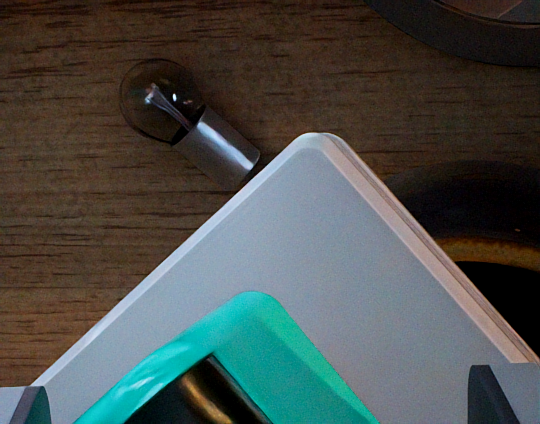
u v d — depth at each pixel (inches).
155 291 6.62
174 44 14.50
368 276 6.32
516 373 5.28
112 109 15.06
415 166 14.62
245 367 5.11
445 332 6.28
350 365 6.33
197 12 14.25
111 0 14.39
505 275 14.51
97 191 15.64
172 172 15.30
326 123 14.59
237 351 5.17
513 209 12.19
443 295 6.29
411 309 6.30
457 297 6.30
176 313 6.56
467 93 14.07
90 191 15.66
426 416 6.28
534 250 11.19
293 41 14.19
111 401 4.71
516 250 11.18
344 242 6.34
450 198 12.42
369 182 6.44
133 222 15.75
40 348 17.00
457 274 6.70
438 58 13.94
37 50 14.88
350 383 6.33
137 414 4.72
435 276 6.30
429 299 6.29
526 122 14.09
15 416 5.16
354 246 6.33
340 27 14.00
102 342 6.71
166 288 6.59
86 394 6.71
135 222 15.75
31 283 16.51
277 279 6.38
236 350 5.17
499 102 14.04
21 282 16.54
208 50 14.45
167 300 6.58
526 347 6.73
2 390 5.46
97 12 14.50
